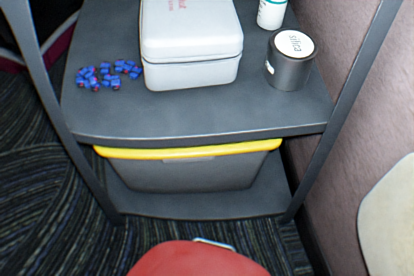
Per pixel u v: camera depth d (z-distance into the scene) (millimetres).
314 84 631
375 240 380
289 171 881
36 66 335
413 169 357
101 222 668
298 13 876
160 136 475
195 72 535
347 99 531
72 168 752
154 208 678
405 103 461
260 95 581
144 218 714
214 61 534
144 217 659
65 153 780
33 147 771
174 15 532
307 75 605
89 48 578
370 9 550
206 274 453
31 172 729
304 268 692
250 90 586
